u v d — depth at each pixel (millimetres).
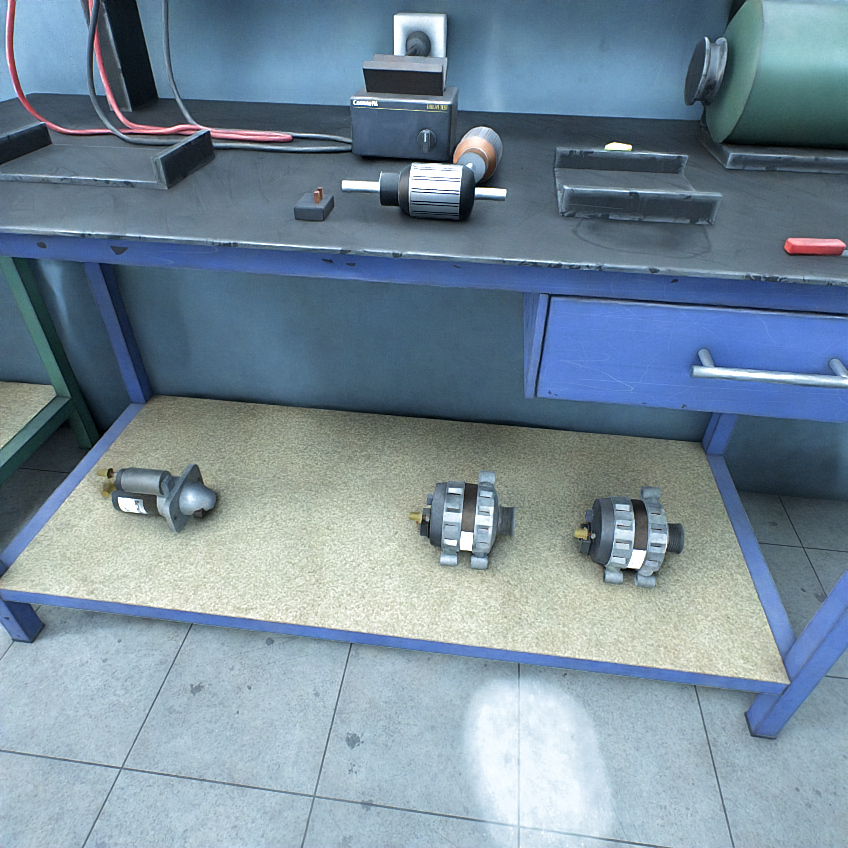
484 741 1046
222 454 1360
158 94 1134
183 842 921
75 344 1523
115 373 1565
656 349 623
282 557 1132
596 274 582
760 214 660
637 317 604
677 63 1003
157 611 1053
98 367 1560
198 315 1424
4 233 635
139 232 591
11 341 1543
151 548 1144
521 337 1353
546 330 626
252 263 620
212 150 796
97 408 1649
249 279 1349
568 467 1343
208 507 1177
